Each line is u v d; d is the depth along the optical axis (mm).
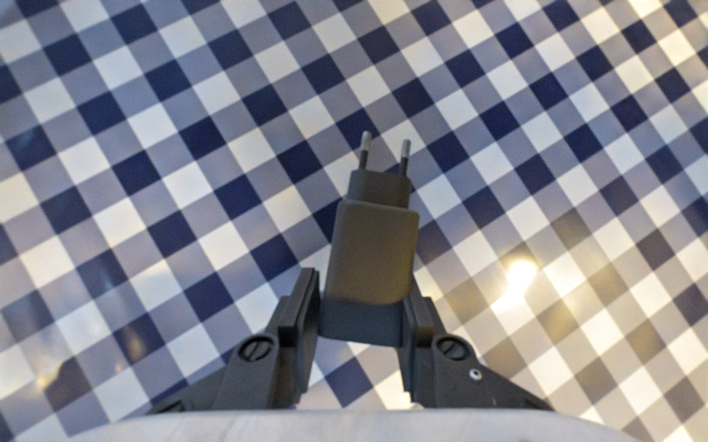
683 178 150
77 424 116
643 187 148
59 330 119
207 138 133
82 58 132
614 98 152
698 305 144
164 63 135
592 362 136
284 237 131
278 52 140
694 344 141
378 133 140
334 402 125
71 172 126
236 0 141
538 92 149
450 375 66
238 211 130
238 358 70
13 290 120
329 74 141
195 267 126
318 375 126
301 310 87
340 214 97
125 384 119
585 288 140
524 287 137
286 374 76
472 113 145
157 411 59
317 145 137
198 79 135
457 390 62
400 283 95
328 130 138
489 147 144
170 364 121
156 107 132
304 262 130
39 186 125
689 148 153
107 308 122
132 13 136
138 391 119
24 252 121
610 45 155
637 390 137
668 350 140
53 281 121
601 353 137
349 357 128
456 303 134
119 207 126
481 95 146
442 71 146
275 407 75
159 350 122
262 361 69
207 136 133
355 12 145
